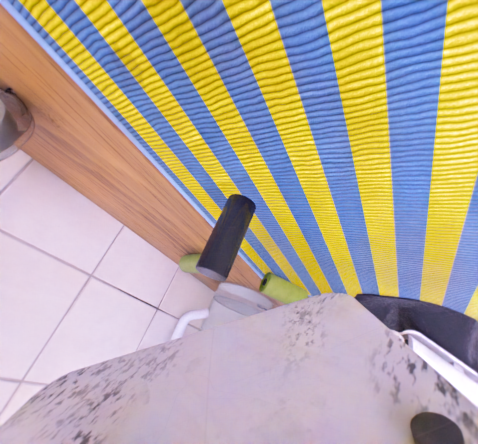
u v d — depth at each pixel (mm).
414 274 236
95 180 322
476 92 103
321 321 53
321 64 115
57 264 367
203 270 206
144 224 399
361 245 227
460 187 142
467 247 181
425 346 183
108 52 150
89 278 406
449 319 267
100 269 417
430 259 208
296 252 285
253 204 228
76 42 151
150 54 141
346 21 99
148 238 456
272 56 119
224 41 121
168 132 191
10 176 320
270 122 151
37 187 343
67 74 181
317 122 140
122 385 54
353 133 138
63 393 58
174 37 128
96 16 133
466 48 93
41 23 149
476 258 187
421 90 109
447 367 176
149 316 499
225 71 134
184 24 121
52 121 241
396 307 307
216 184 227
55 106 219
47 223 354
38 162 338
